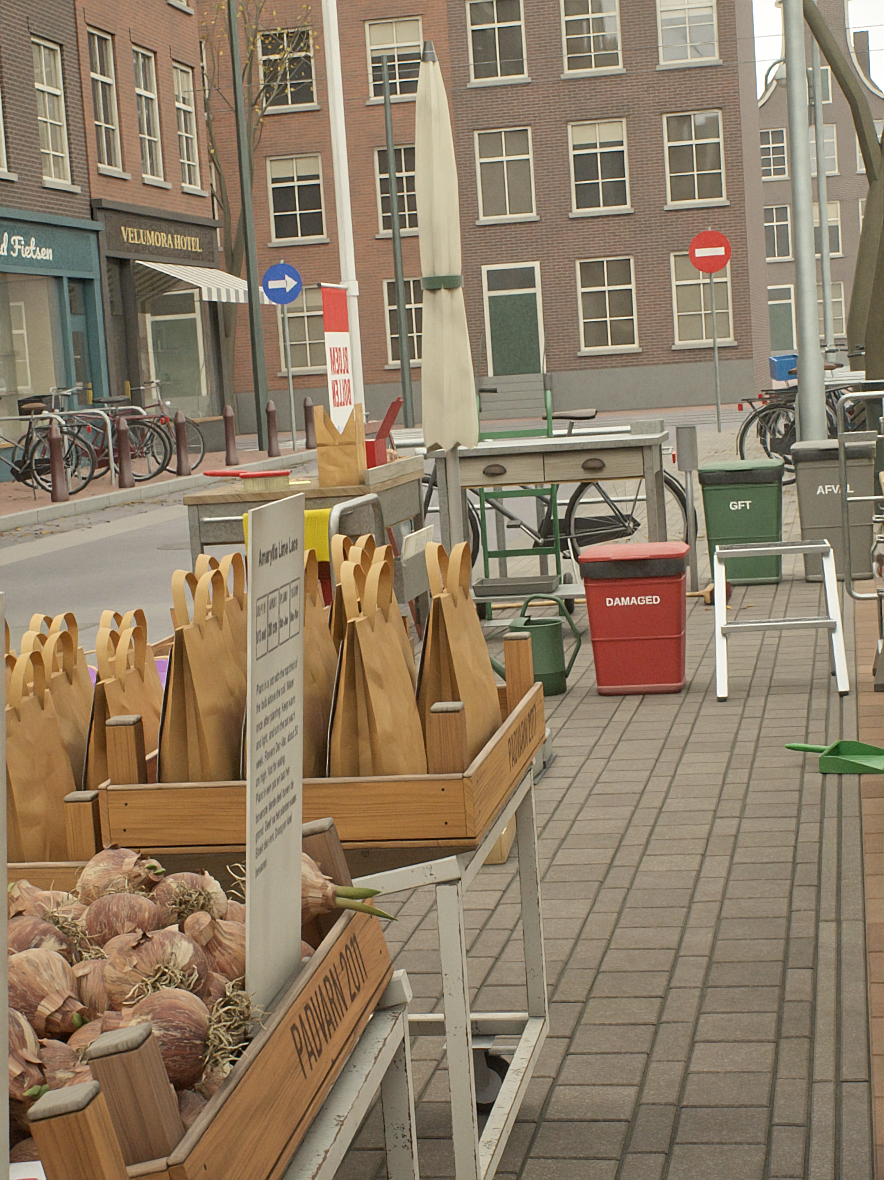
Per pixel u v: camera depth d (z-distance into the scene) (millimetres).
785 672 7975
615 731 6987
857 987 4057
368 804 2758
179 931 1828
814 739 6609
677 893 4850
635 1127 3406
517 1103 3154
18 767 2888
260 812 1811
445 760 2750
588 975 4254
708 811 5687
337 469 6837
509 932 4623
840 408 8868
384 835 2760
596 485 10920
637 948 4430
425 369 6267
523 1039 3406
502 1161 3302
